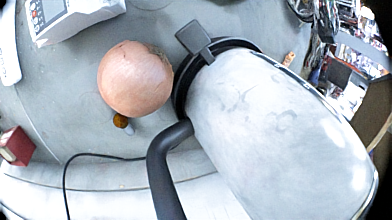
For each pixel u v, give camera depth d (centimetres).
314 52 23.0
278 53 18.0
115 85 7.3
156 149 11.5
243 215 16.0
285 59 18.7
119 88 7.4
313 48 22.8
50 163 17.0
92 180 17.9
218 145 9.3
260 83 7.7
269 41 16.0
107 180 18.9
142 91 8.1
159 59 9.0
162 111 18.7
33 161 14.6
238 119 7.9
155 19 10.8
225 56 11.3
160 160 10.6
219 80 10.2
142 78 7.8
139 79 7.7
